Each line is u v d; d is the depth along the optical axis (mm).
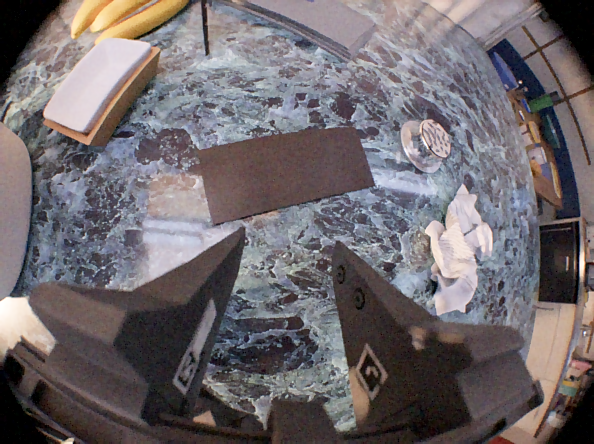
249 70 212
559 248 811
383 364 56
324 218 218
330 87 237
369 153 240
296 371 197
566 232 759
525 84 999
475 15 355
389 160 247
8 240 88
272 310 197
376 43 274
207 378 173
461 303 218
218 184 188
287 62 226
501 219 317
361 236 227
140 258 169
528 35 572
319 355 204
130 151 173
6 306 99
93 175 159
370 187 236
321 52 241
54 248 139
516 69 907
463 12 360
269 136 204
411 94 276
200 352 60
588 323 627
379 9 299
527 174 397
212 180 187
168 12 168
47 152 139
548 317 830
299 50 232
